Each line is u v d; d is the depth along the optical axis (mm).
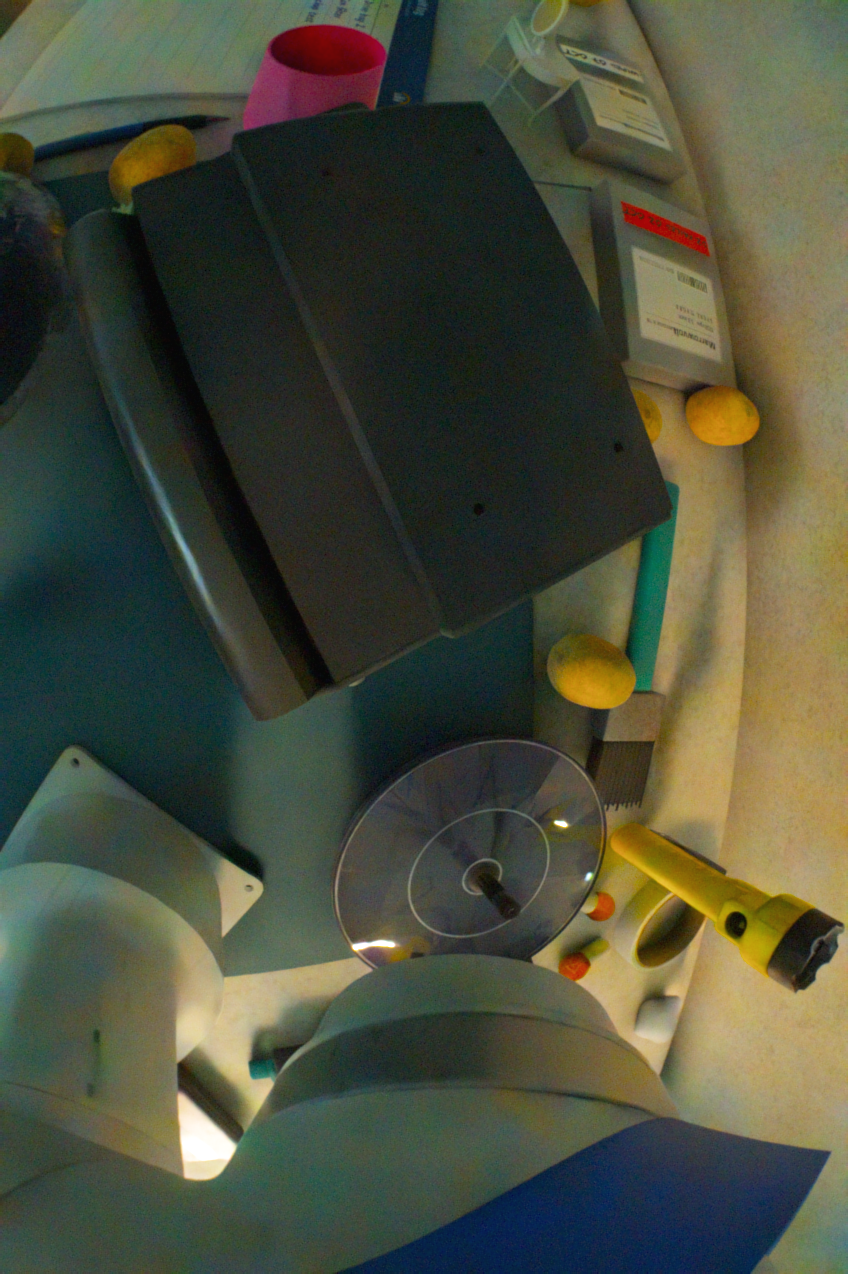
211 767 248
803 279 294
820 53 168
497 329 158
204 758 246
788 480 352
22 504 198
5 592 199
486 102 259
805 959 190
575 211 294
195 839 242
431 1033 63
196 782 245
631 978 393
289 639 156
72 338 196
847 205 232
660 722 340
